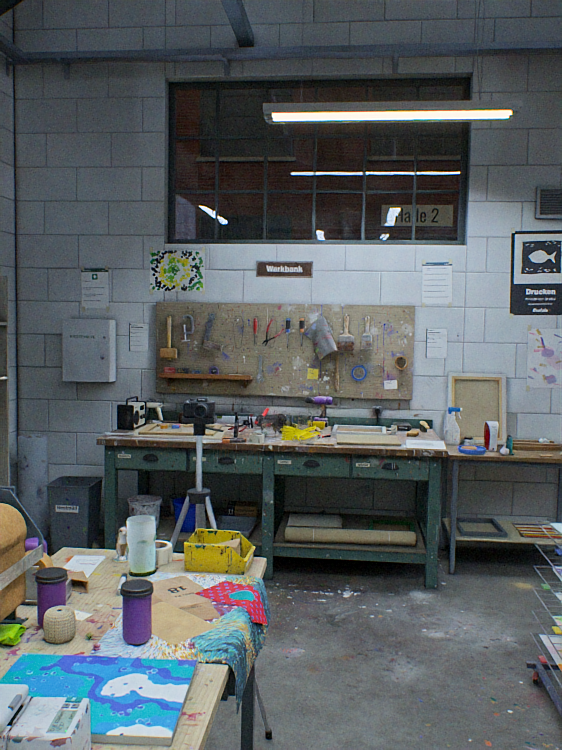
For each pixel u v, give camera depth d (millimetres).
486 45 4903
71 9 5326
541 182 5075
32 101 5407
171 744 1341
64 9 5331
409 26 5090
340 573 4758
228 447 4526
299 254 5286
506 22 5021
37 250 5488
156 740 1336
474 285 5174
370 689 3277
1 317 4545
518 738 2912
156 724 1372
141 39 5290
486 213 5129
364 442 4525
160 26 5272
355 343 5257
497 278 5154
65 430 5570
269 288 5327
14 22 5377
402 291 5229
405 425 5106
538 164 5071
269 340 5320
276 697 3195
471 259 5163
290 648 3669
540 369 5168
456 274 5182
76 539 4967
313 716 3047
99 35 5319
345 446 4481
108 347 5330
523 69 5032
